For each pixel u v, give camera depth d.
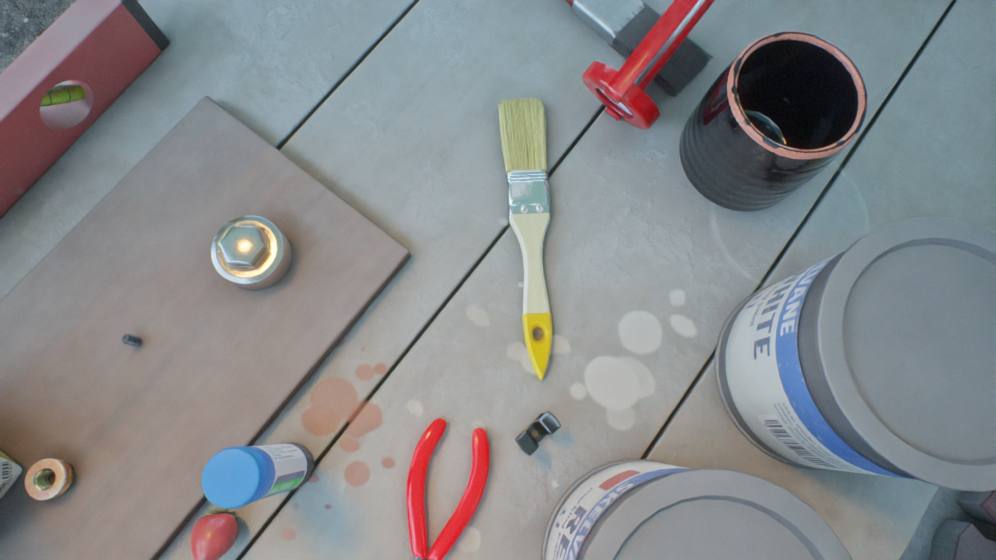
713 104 0.347
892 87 0.433
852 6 0.447
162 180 0.389
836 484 0.369
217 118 0.400
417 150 0.412
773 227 0.406
